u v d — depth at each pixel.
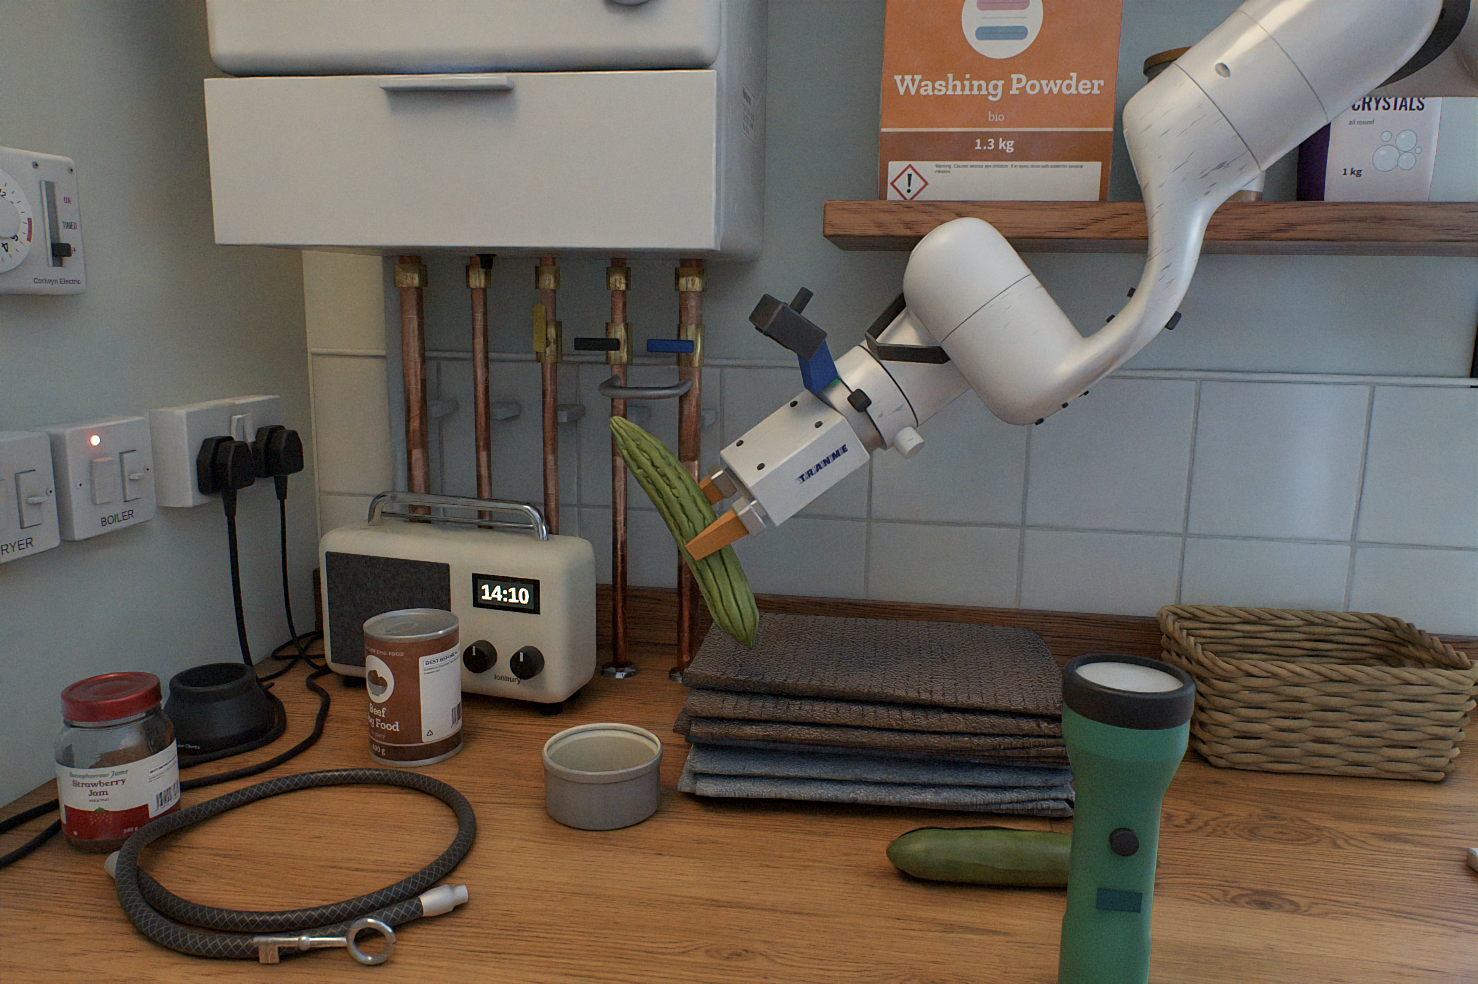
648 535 1.113
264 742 0.880
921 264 0.676
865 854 0.725
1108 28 0.840
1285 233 0.752
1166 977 0.599
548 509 1.043
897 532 1.071
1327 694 0.837
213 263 0.983
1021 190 0.870
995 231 0.680
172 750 0.737
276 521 1.101
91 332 0.839
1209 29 0.951
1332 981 0.597
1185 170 0.603
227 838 0.733
